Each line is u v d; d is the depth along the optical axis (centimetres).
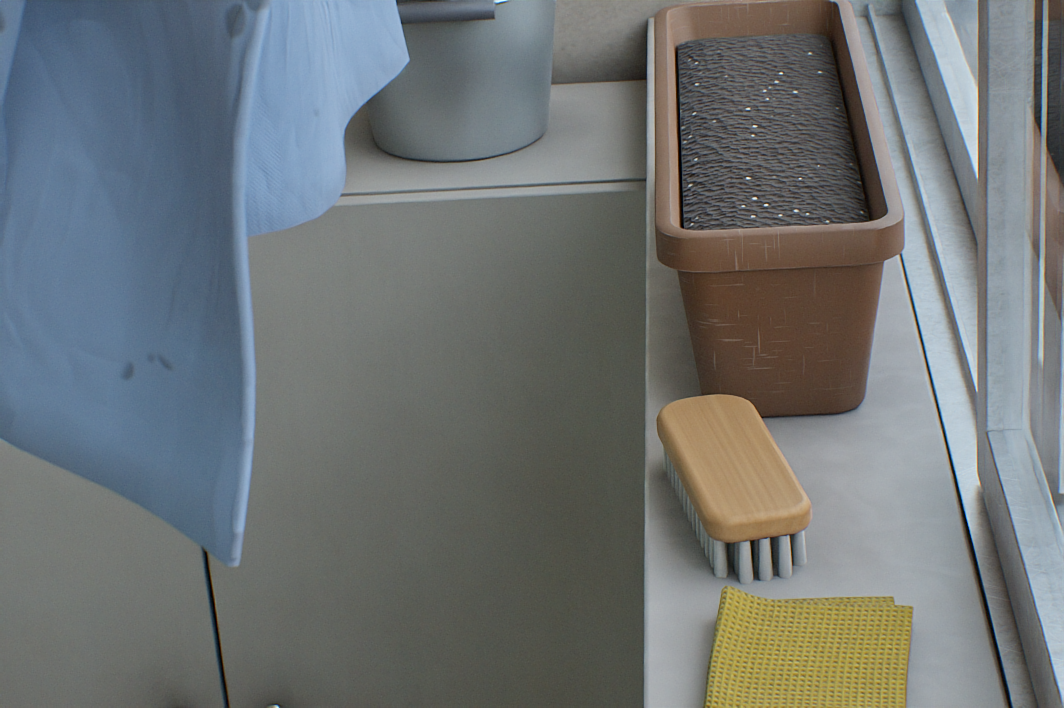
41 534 211.2
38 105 55.5
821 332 141.1
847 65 166.1
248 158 65.2
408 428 205.5
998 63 123.4
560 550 209.6
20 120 55.8
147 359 56.9
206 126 53.1
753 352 141.9
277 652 215.0
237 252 51.7
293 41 65.1
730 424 134.9
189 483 56.6
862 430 142.1
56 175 56.1
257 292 201.1
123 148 55.4
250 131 65.1
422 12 195.1
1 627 215.2
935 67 189.7
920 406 144.4
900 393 146.2
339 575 211.6
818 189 147.6
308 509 209.1
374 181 201.2
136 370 57.2
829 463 138.6
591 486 207.0
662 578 128.1
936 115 190.6
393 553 210.5
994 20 122.5
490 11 194.8
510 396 203.9
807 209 144.7
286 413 205.5
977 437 135.4
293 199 66.0
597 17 220.3
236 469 54.8
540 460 206.2
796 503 126.1
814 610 121.7
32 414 58.6
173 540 210.9
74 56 54.8
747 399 143.6
